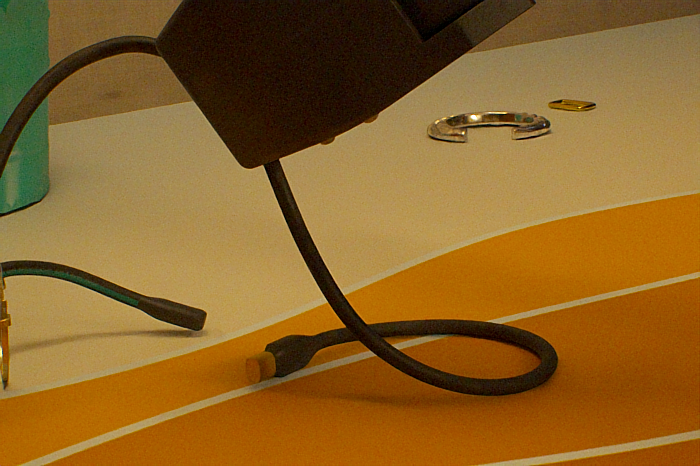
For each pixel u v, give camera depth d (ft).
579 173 3.485
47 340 2.574
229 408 2.275
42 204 3.388
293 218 2.242
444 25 2.079
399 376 2.371
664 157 3.596
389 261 2.918
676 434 2.136
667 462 2.052
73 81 4.909
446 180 3.466
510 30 5.894
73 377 2.413
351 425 2.202
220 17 2.126
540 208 3.226
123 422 2.239
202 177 3.565
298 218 2.243
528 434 2.152
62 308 2.725
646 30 5.247
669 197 3.272
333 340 2.457
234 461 2.101
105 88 4.976
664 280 2.759
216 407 2.280
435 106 4.210
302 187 3.450
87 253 3.032
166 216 3.264
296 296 2.744
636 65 4.666
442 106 4.207
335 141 3.860
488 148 3.737
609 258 2.890
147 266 2.940
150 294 2.782
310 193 3.400
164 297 2.764
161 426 2.221
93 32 4.919
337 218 3.206
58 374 2.427
